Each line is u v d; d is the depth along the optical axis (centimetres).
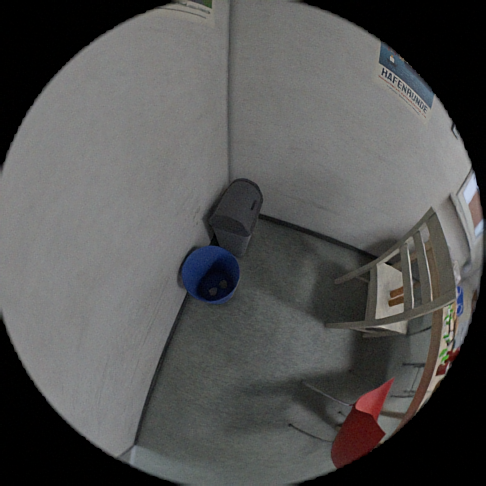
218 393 64.8
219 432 45.1
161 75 18.9
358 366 66.3
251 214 79.6
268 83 42.9
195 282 88.9
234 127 70.3
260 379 70.7
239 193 78.5
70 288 18.0
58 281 14.7
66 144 9.7
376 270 62.0
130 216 34.4
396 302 45.2
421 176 34.6
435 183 27.5
